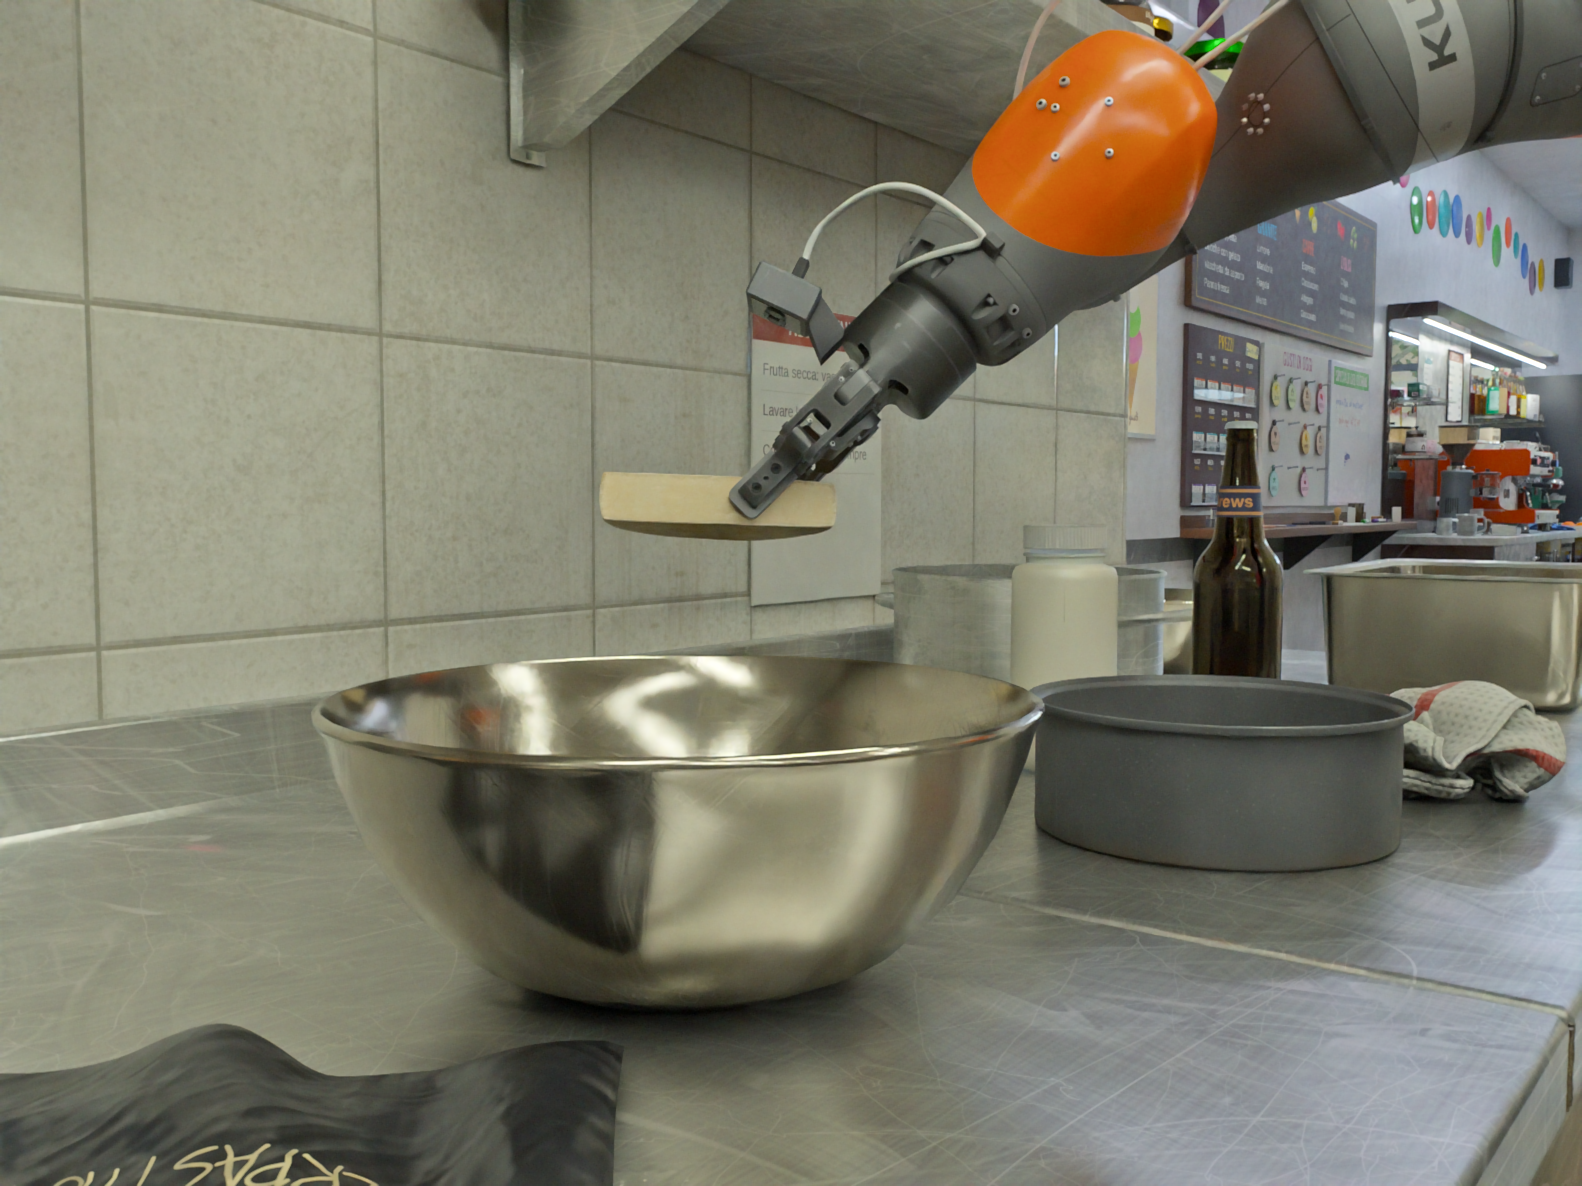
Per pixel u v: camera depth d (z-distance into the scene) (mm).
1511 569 1543
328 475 936
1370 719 819
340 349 939
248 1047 437
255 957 575
